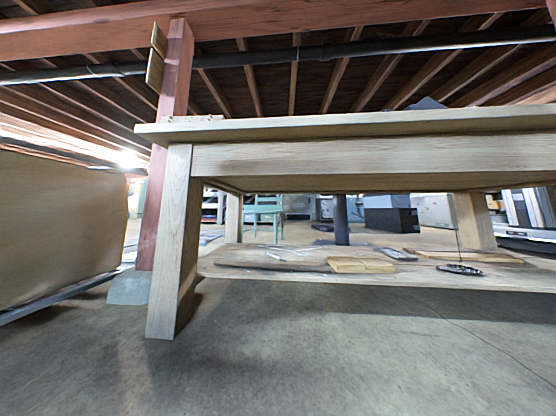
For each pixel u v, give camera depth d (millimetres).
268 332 391
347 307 491
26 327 405
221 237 1663
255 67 1276
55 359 320
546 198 1107
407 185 695
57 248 449
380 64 1236
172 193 429
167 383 277
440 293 574
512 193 1215
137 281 518
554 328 407
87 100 1604
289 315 454
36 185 415
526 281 421
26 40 875
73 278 487
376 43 906
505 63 1234
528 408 244
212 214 3306
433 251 676
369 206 2504
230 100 1667
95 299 530
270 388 270
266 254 659
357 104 1623
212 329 400
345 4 716
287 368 303
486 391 266
